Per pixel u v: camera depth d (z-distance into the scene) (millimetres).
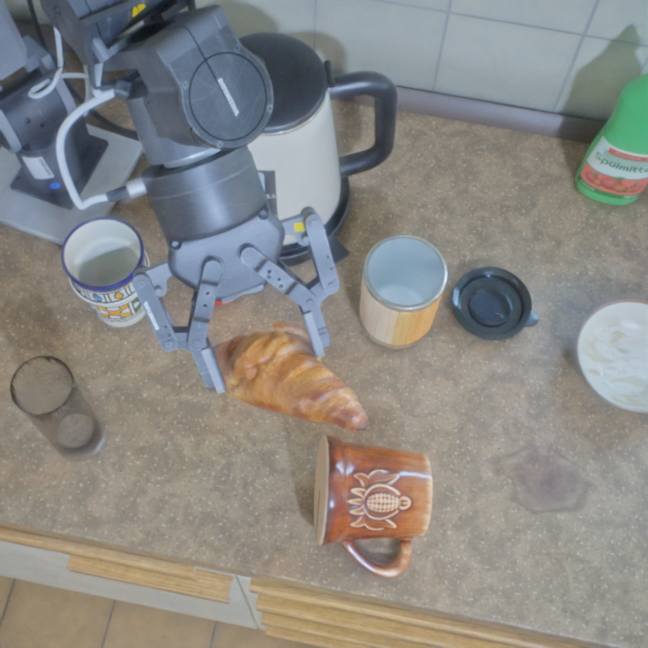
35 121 941
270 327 1012
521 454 961
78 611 1734
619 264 1053
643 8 945
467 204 1081
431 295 986
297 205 962
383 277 1002
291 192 940
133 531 920
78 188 1059
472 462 956
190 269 622
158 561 955
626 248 1062
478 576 910
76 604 1739
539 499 942
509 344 1010
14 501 930
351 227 1065
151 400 976
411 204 1079
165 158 579
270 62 878
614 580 911
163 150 577
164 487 939
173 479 942
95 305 952
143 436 960
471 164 1103
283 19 1063
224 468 948
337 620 1083
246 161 593
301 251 1027
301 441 961
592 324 987
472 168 1101
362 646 1358
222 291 632
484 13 994
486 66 1068
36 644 1709
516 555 919
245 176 592
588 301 1034
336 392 636
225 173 580
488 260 1052
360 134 1117
